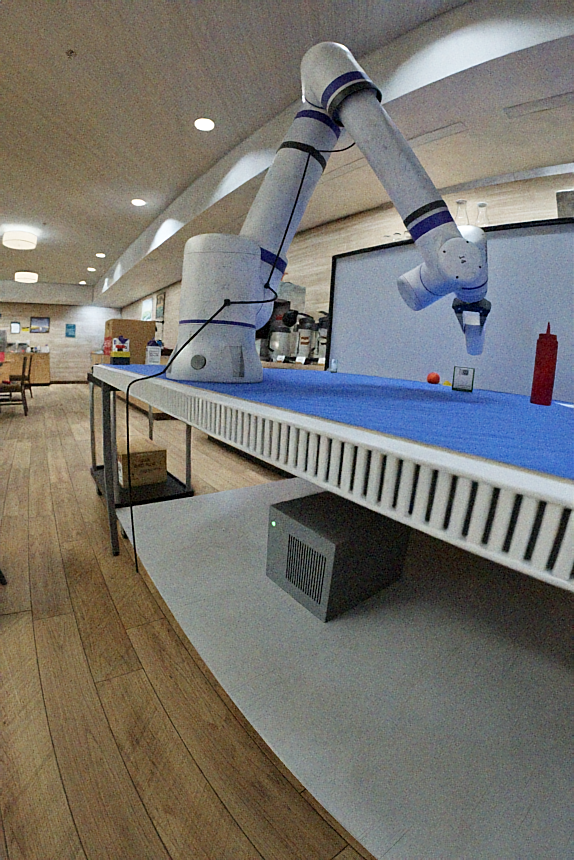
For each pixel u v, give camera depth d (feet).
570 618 2.666
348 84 1.827
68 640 2.980
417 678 2.208
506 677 2.102
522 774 1.283
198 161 8.732
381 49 4.175
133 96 5.607
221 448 11.577
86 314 29.621
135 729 2.162
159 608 3.799
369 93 1.884
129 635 3.264
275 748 1.635
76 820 1.283
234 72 5.123
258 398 1.364
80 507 6.169
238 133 7.348
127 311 29.678
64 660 2.705
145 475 6.222
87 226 13.467
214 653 2.415
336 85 1.859
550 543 0.453
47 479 7.281
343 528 3.025
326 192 7.939
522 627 2.658
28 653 2.648
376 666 2.356
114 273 19.765
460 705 1.908
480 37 2.933
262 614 2.951
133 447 6.364
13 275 21.216
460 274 2.009
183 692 2.649
